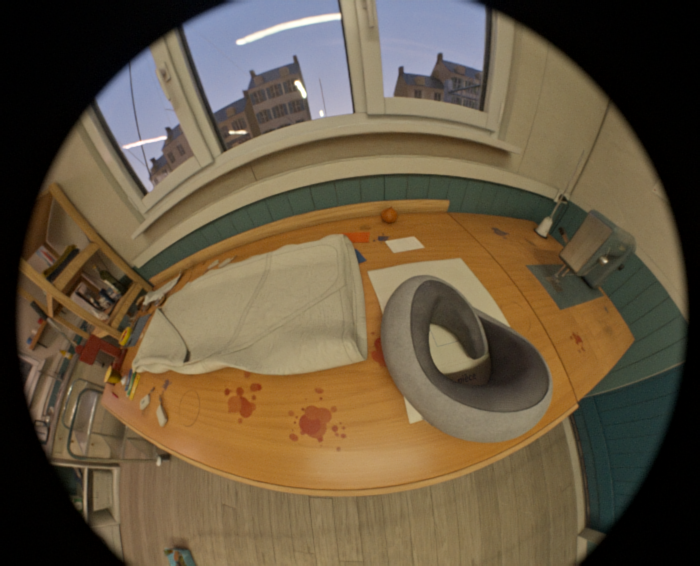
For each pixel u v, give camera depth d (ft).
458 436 0.477
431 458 0.607
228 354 0.970
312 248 1.491
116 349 1.128
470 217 1.884
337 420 0.783
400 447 0.666
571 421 1.656
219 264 1.860
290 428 0.773
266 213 1.880
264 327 1.136
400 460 0.628
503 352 0.654
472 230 1.668
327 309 1.166
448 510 1.593
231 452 0.683
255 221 1.941
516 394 0.381
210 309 1.362
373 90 0.827
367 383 0.881
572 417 1.692
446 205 1.863
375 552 1.288
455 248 1.465
